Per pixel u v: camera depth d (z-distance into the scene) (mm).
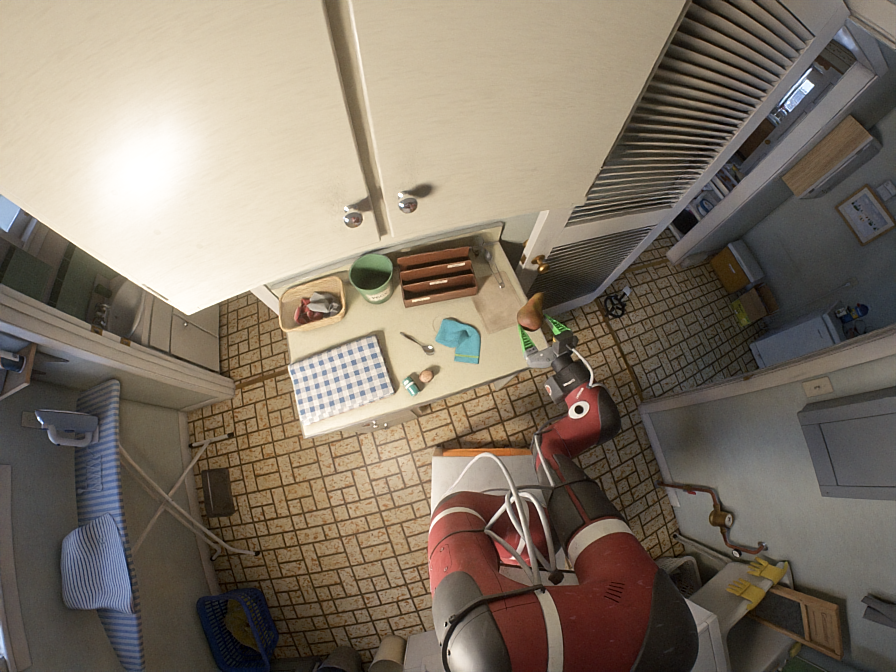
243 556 1356
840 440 495
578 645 133
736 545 1017
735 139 647
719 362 1953
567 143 373
